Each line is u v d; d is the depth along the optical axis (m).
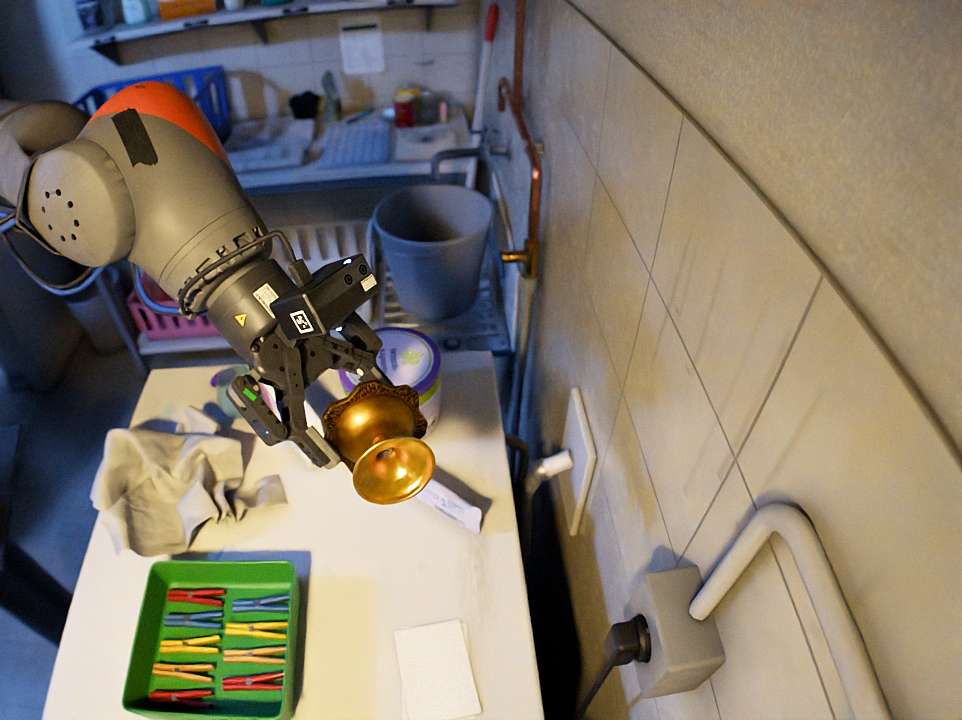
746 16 0.308
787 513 0.280
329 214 2.409
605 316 0.664
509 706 0.566
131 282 2.530
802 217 0.285
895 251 0.217
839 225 0.255
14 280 1.976
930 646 0.188
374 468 0.455
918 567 0.200
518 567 0.684
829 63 0.242
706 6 0.355
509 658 0.604
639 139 0.504
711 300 0.393
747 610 0.348
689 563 0.447
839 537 0.256
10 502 0.840
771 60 0.291
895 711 0.203
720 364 0.386
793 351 0.296
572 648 0.926
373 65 1.991
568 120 0.761
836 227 0.257
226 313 0.446
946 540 0.185
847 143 0.240
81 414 2.131
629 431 0.597
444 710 0.559
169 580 0.643
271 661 0.580
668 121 0.435
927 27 0.177
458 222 1.569
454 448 0.812
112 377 2.282
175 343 2.198
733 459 0.371
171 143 0.407
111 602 0.626
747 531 0.314
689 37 0.389
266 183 1.732
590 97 0.646
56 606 1.049
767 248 0.314
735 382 0.365
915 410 0.205
